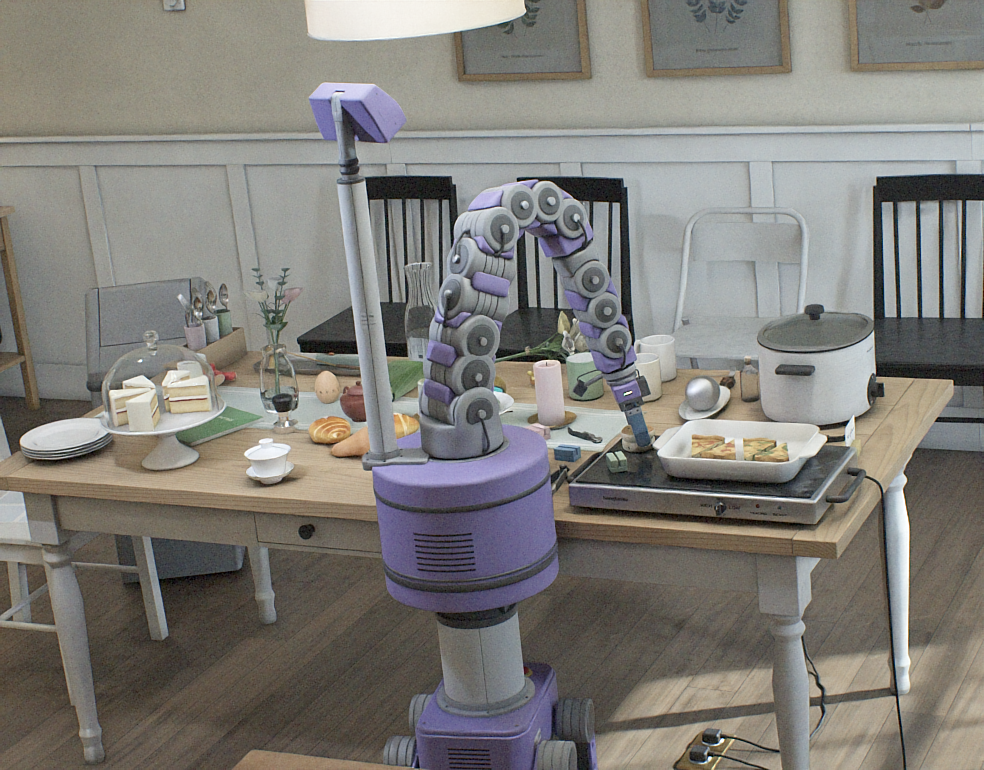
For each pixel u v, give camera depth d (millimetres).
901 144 5917
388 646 5201
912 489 5874
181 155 7033
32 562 4977
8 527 5022
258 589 5388
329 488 4199
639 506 3857
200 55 6886
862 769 4350
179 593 5683
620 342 3947
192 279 5678
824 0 5895
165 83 6985
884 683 4724
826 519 3763
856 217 6060
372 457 3814
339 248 6889
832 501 3755
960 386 6089
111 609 5621
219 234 7085
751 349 5820
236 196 6990
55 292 7489
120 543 5722
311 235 6921
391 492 3733
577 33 6252
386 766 2520
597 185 6284
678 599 5298
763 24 5986
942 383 4446
